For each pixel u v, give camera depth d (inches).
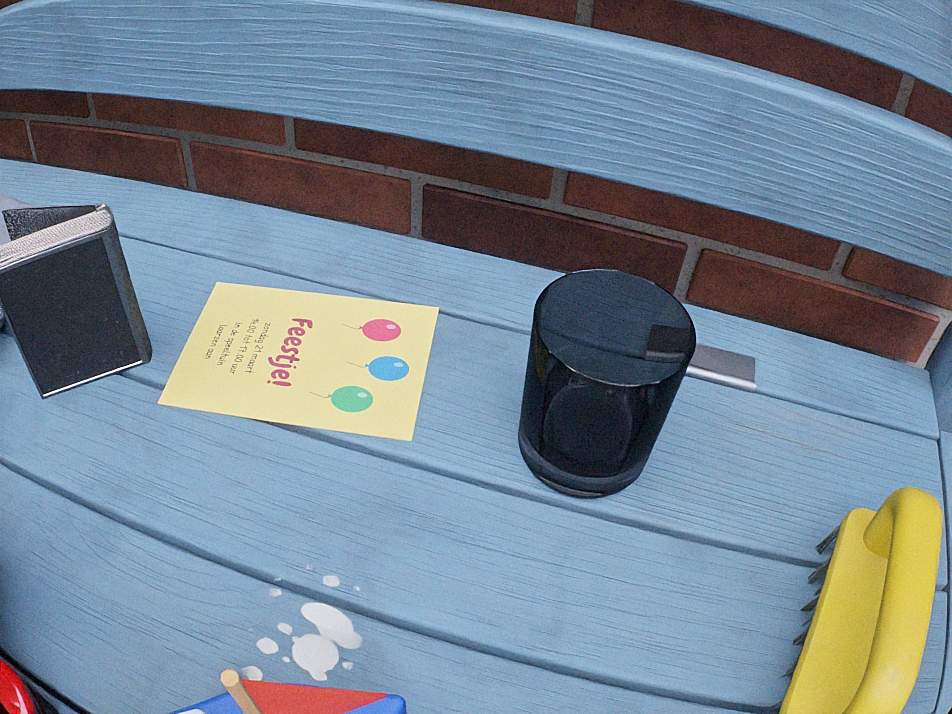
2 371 16.24
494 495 15.06
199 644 12.30
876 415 17.15
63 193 21.47
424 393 16.80
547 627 13.12
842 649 11.39
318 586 13.39
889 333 21.48
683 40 17.46
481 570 13.87
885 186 14.59
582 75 15.15
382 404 16.45
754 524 14.86
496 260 20.16
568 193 21.65
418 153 22.11
